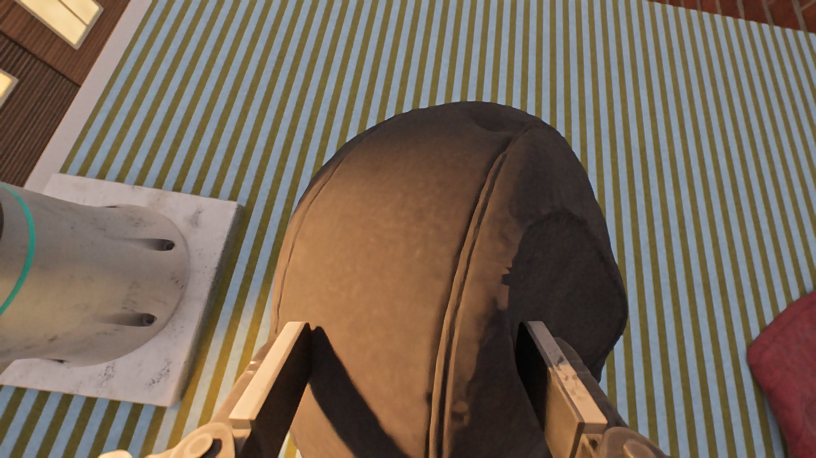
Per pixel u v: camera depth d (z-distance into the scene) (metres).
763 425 0.305
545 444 0.117
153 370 0.263
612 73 0.426
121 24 0.385
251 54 0.384
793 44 0.475
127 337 0.253
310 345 0.104
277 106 0.365
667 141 0.399
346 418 0.093
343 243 0.106
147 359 0.265
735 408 0.308
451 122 0.126
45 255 0.180
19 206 0.176
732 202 0.380
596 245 0.151
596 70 0.425
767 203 0.384
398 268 0.090
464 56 0.412
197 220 0.303
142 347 0.267
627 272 0.341
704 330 0.329
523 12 0.446
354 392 0.091
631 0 0.473
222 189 0.330
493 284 0.075
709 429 0.300
